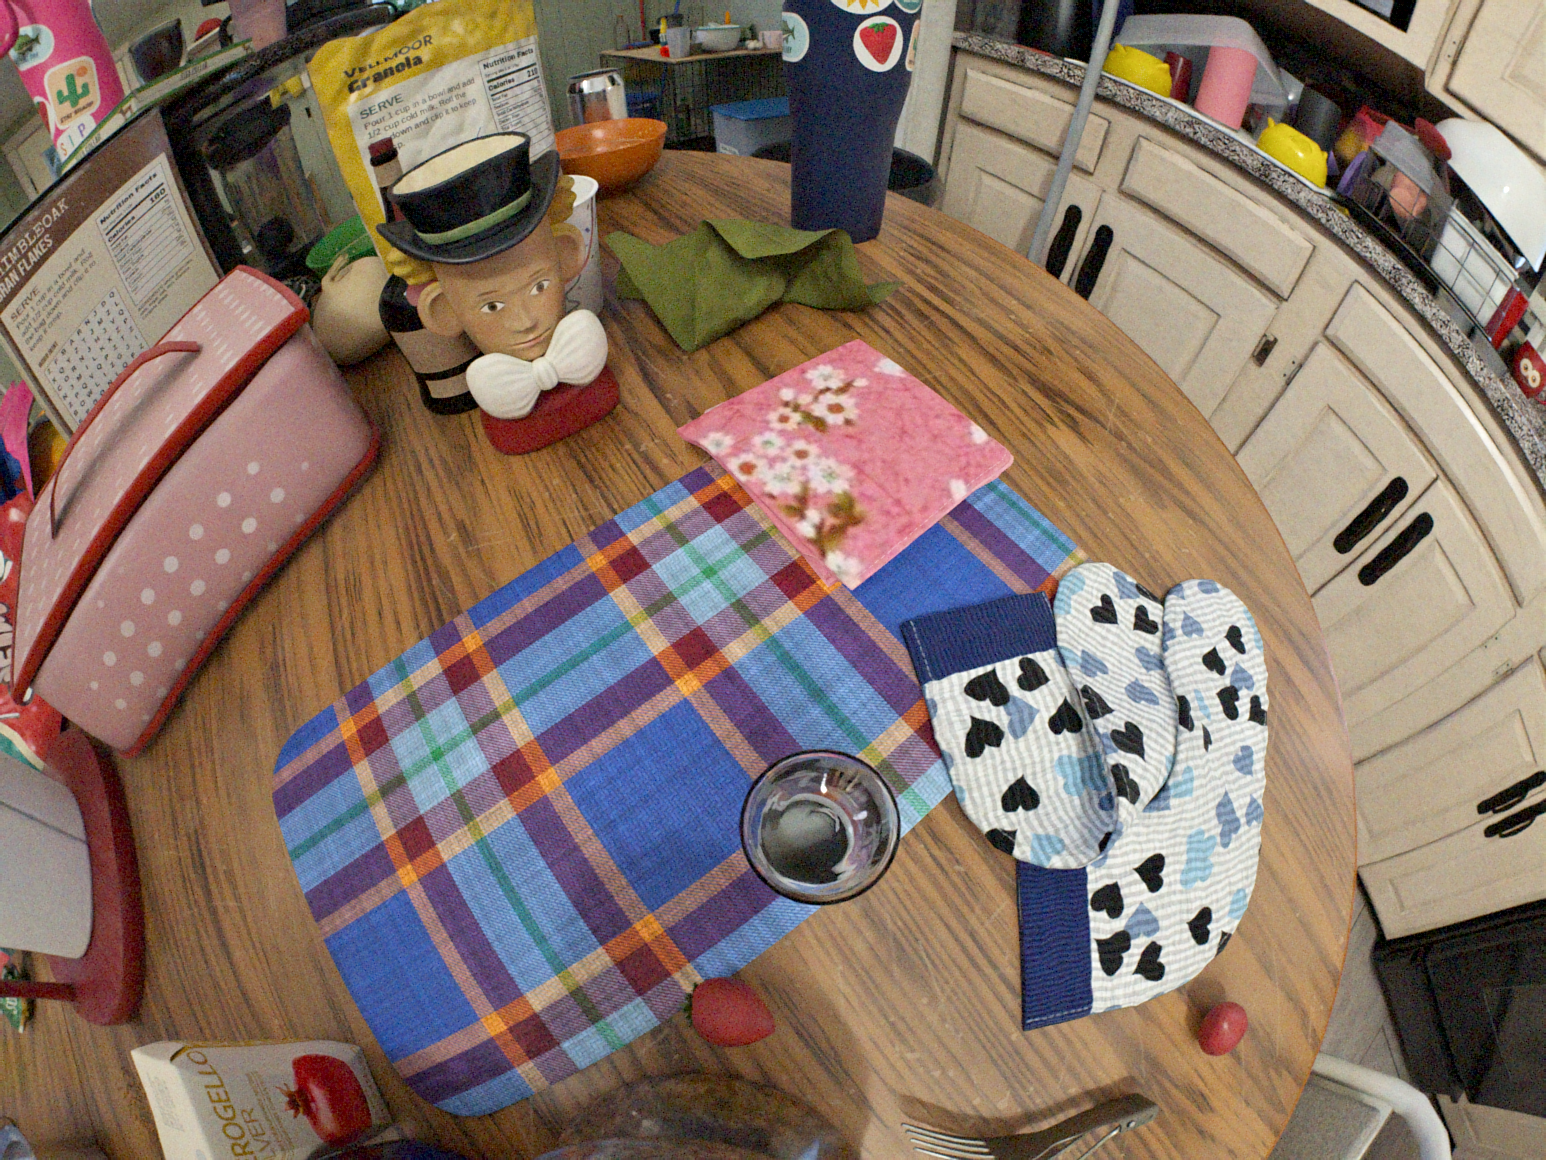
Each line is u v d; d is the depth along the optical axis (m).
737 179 0.485
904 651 0.220
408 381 0.317
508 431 0.264
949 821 0.186
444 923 0.158
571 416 0.273
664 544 0.246
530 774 0.191
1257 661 0.210
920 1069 0.137
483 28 0.201
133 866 0.130
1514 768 0.257
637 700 0.208
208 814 0.164
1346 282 0.435
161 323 0.231
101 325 0.171
